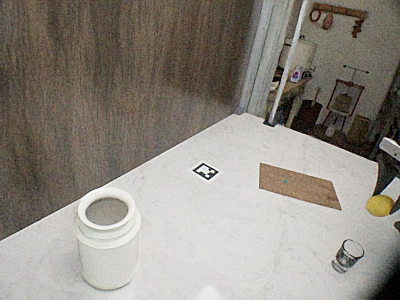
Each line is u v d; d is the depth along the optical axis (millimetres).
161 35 657
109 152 671
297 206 705
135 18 566
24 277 430
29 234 523
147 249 532
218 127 1147
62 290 422
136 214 436
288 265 520
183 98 865
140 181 740
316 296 449
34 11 389
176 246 548
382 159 473
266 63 1486
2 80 392
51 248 500
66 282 438
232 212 663
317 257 542
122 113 653
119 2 515
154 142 826
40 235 525
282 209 689
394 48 2701
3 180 456
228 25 920
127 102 652
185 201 684
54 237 527
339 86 3309
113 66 570
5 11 354
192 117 972
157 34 643
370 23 2817
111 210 484
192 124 995
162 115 803
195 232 589
